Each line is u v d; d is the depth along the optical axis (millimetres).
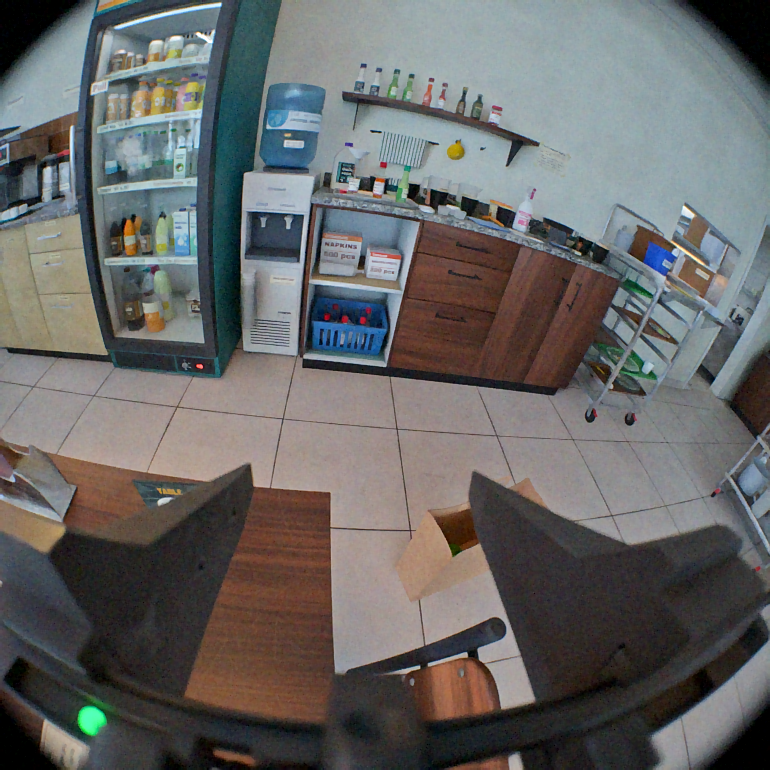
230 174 1159
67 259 1056
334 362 1800
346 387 1748
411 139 1401
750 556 1154
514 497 91
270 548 329
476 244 1377
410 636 879
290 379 1714
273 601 284
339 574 1009
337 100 1277
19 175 936
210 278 1236
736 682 555
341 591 964
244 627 256
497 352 1758
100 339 1356
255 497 373
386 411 1664
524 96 1255
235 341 1774
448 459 1494
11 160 738
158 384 1489
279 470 1282
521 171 1550
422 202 1550
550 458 1610
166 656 51
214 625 249
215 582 78
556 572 64
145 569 51
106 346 1350
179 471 1163
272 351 1804
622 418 2045
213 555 78
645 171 1459
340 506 1215
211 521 78
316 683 229
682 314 2176
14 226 829
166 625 54
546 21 913
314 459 1360
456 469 1456
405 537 1162
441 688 240
